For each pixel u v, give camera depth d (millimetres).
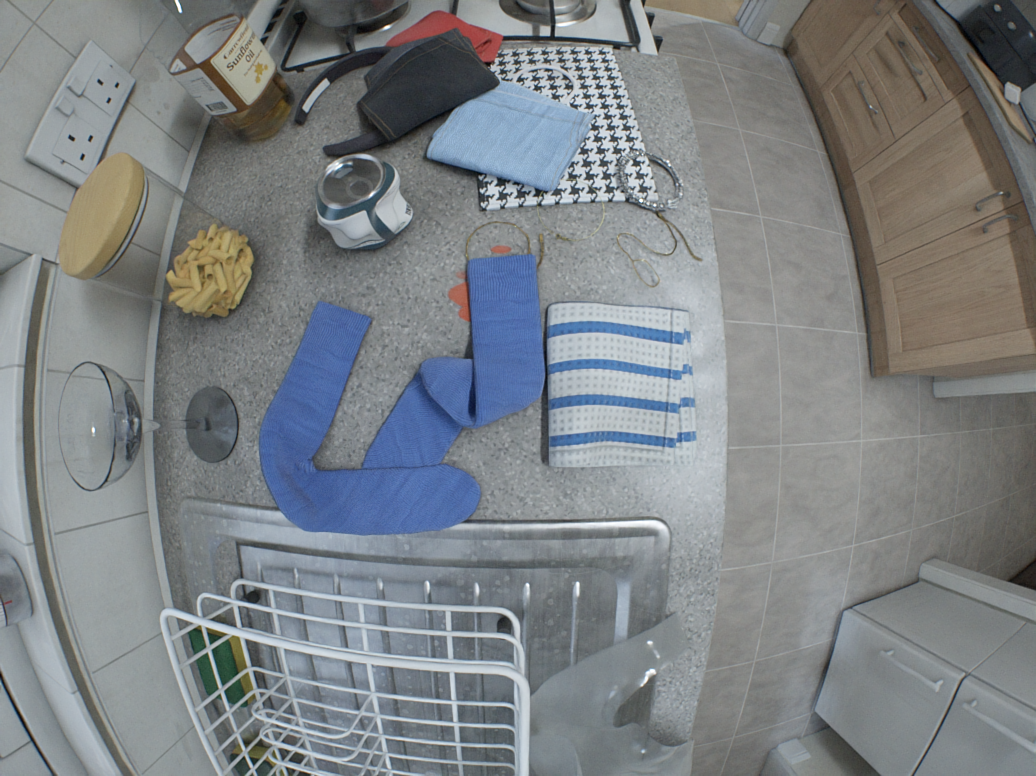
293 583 331
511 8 385
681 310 332
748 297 1257
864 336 1252
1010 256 508
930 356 889
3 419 152
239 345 337
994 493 1221
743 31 1303
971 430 1235
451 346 336
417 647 330
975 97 421
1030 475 1221
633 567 327
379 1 320
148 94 238
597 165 338
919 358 941
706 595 328
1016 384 762
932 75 545
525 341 326
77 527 220
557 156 319
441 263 339
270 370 336
